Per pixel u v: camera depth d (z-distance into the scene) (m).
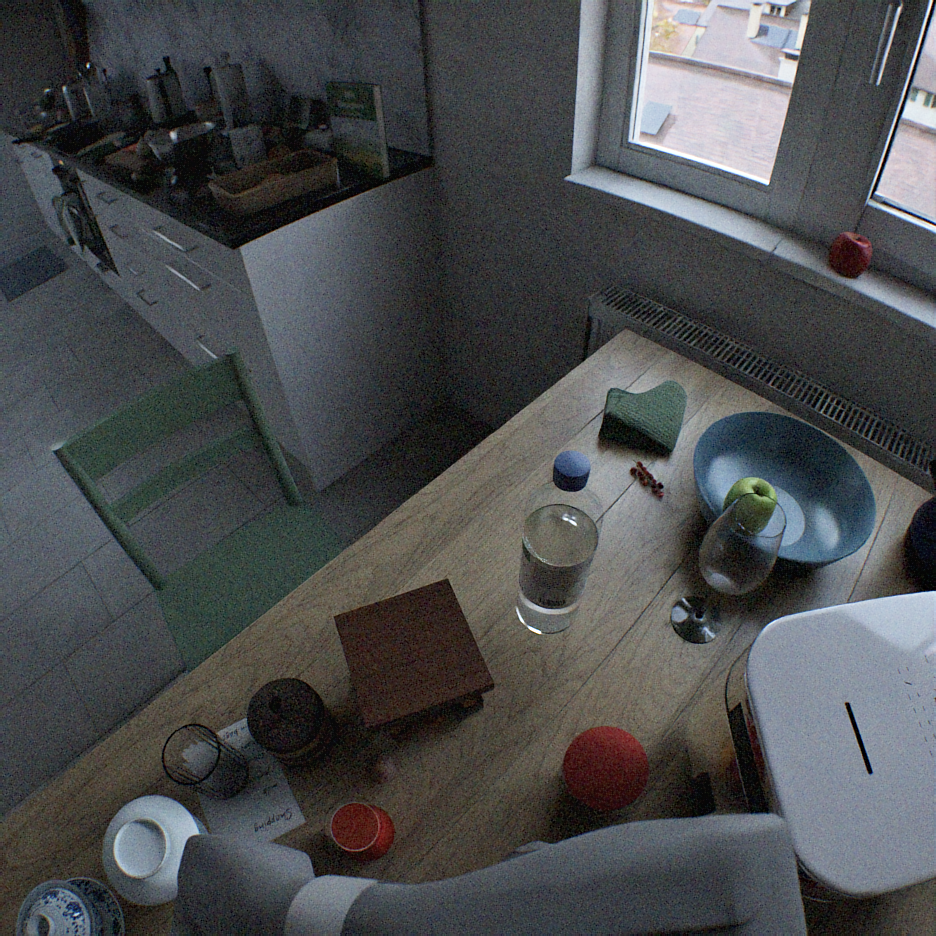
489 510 0.828
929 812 0.328
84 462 0.861
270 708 0.547
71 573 1.628
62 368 2.400
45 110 2.917
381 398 1.816
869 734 0.378
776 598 0.704
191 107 2.168
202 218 1.240
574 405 0.970
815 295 0.939
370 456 1.922
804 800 0.352
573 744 0.513
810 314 0.968
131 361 2.387
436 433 1.983
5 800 1.140
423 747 0.605
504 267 1.501
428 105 1.319
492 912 0.136
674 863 0.134
